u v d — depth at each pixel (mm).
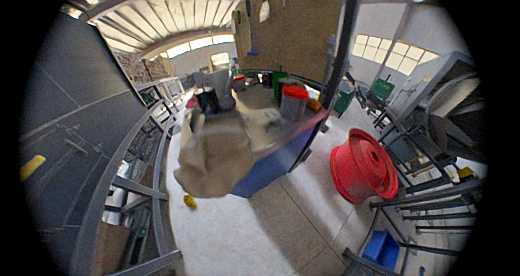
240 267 315
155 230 297
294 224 588
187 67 8593
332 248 284
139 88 621
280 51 285
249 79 485
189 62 8177
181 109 2732
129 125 465
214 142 193
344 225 399
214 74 266
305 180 872
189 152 178
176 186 906
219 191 167
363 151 522
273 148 230
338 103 1375
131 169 792
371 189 311
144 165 1150
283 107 237
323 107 315
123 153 334
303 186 833
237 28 328
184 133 276
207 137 199
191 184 140
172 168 1099
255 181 451
